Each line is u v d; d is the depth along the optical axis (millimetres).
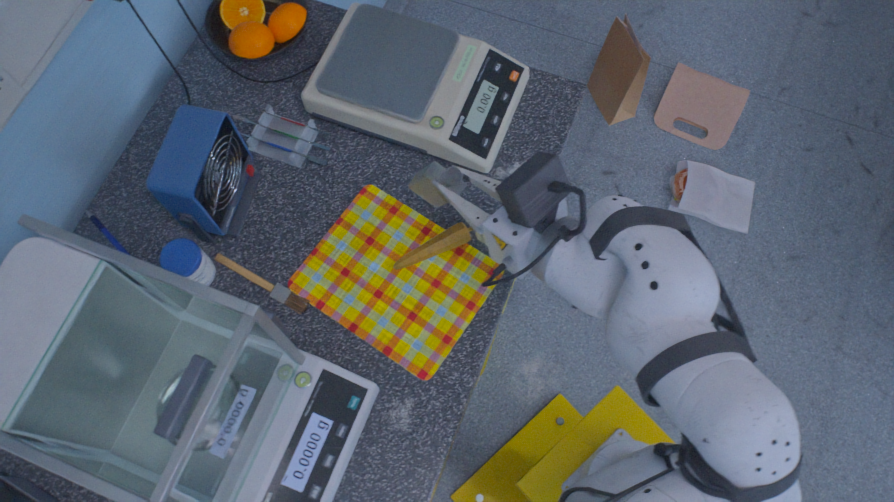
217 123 921
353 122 1067
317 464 867
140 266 701
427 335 979
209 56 1161
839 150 1990
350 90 1037
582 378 1758
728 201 1923
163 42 1150
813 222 1908
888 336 1789
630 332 613
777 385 1746
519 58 2116
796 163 1976
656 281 597
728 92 1962
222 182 962
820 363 1765
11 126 908
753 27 2151
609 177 1965
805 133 2011
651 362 585
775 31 2145
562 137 1097
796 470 531
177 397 639
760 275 1854
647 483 593
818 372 1757
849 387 1742
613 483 753
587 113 2042
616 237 647
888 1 2186
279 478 847
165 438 628
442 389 954
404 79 1043
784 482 527
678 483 571
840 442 1693
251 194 1055
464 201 820
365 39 1070
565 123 1106
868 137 2005
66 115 997
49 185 1012
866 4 2182
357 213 1049
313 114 1092
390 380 959
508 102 1073
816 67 2095
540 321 1814
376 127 1053
